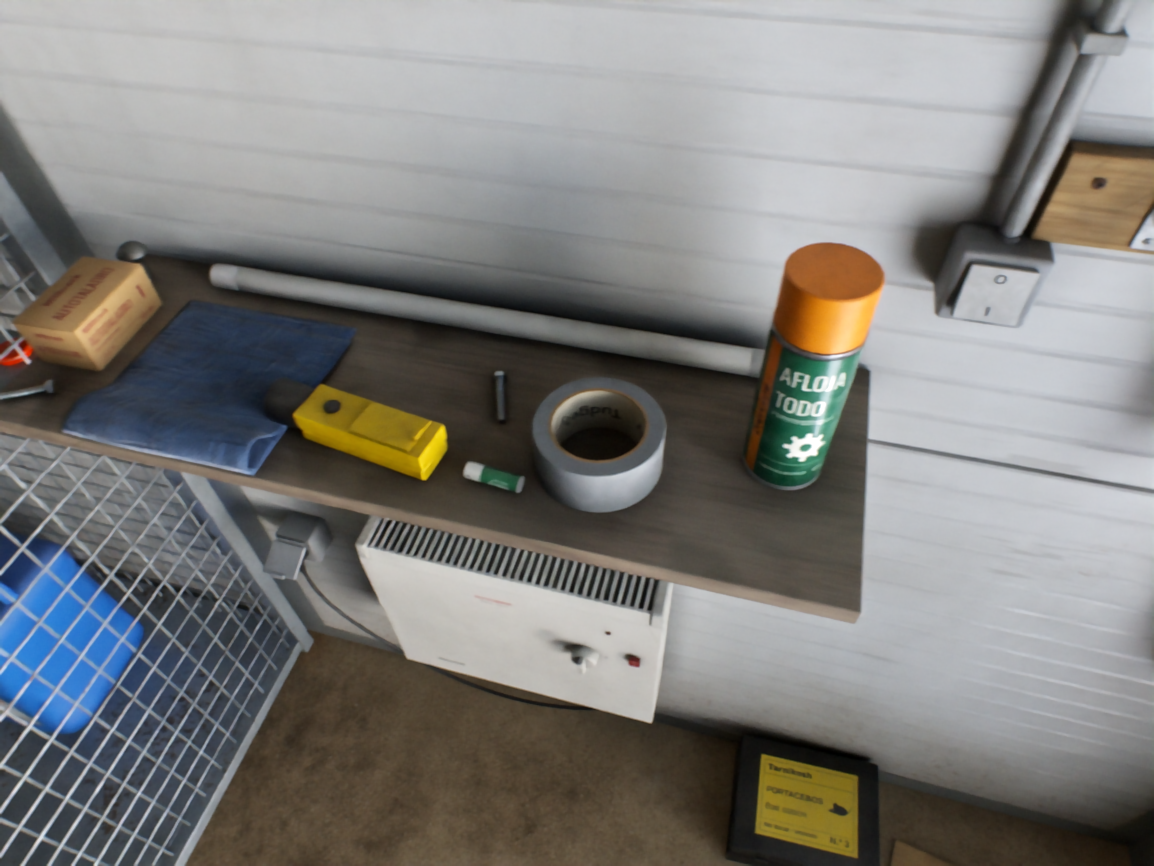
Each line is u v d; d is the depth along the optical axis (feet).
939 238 1.942
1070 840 4.416
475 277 2.477
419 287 2.581
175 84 2.231
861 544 1.906
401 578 3.632
